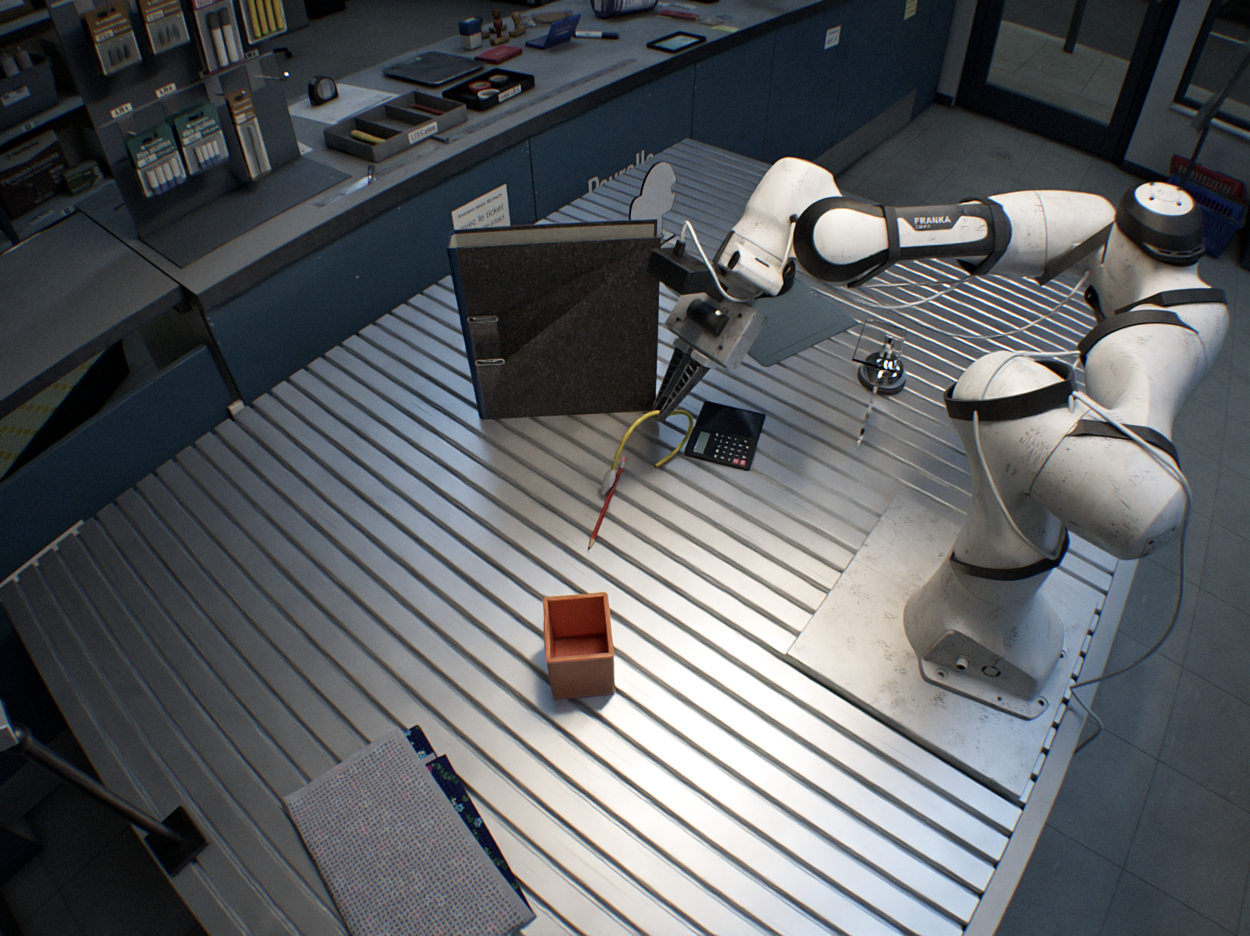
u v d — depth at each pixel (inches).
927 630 33.59
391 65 75.78
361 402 48.10
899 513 40.54
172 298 46.71
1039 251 32.22
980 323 53.39
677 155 72.31
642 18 85.73
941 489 42.35
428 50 78.90
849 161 132.78
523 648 35.93
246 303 50.11
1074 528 24.67
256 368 53.42
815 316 53.54
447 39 81.64
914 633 34.68
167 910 50.82
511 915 27.10
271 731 32.77
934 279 57.26
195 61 47.88
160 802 30.05
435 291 56.53
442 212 61.33
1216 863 50.59
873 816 29.89
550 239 39.63
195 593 37.98
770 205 35.67
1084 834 54.01
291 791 30.83
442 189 60.06
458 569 39.28
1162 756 57.88
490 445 45.25
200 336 51.34
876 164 136.03
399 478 43.53
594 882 28.43
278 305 52.47
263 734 33.12
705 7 89.73
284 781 31.13
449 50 78.45
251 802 30.37
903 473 43.25
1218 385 92.79
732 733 33.20
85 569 38.92
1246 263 114.81
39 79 82.50
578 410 46.67
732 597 37.77
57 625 36.28
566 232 39.37
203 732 32.56
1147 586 70.60
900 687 33.47
